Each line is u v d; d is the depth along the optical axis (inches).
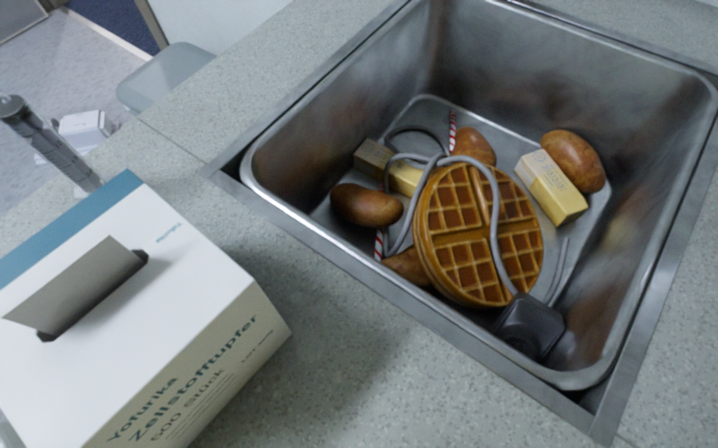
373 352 10.88
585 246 19.88
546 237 20.32
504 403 10.18
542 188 20.55
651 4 18.30
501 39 19.84
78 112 65.18
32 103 66.45
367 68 18.17
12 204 56.44
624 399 10.12
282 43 17.48
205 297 7.21
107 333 6.93
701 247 12.22
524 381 10.38
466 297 15.90
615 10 18.14
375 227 19.55
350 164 22.44
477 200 17.63
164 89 43.53
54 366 6.67
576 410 10.02
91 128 58.23
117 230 7.95
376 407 10.20
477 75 22.28
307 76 16.40
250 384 10.54
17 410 6.35
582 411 10.00
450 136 23.42
